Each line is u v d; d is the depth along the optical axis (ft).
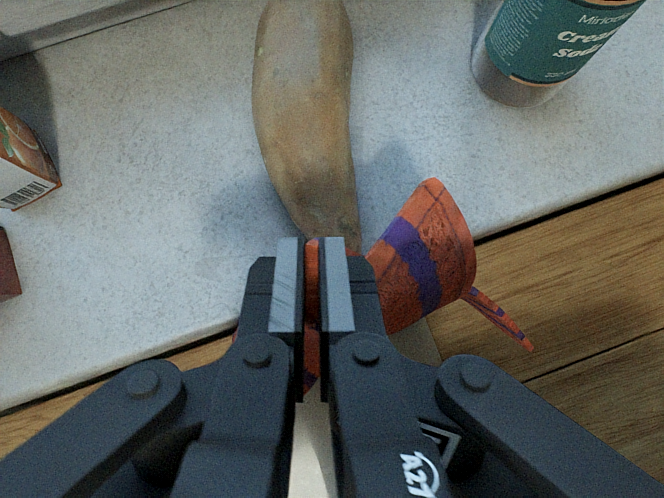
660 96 0.922
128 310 0.846
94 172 0.900
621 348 1.588
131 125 0.919
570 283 1.634
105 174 0.899
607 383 1.565
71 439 0.216
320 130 0.746
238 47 0.951
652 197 1.694
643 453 1.520
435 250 0.504
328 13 0.787
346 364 0.259
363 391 0.243
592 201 3.123
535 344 1.593
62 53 0.952
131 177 0.897
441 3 0.968
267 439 0.217
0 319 0.844
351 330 0.286
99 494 0.257
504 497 0.259
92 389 1.575
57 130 0.918
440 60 0.942
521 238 1.667
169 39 0.956
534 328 1.604
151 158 0.904
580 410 1.549
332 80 0.761
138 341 0.835
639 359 1.580
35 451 0.211
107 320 0.843
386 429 0.224
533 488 0.214
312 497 1.494
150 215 0.881
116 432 0.220
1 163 0.741
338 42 0.790
